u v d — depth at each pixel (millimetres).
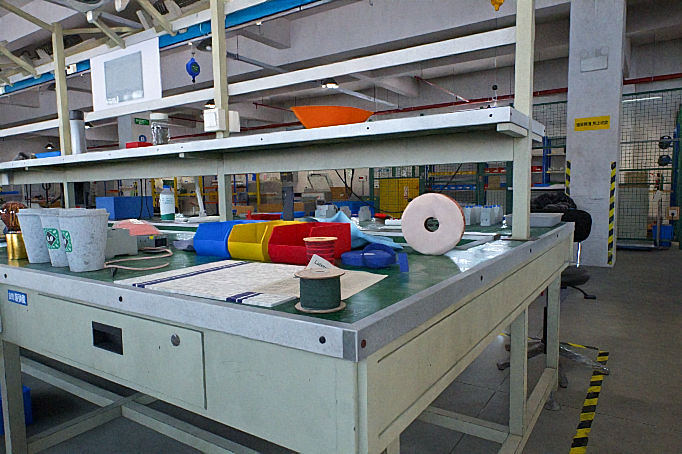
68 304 863
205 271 849
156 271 887
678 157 7893
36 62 3093
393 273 821
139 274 857
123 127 9943
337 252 1010
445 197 1014
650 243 6306
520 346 1332
